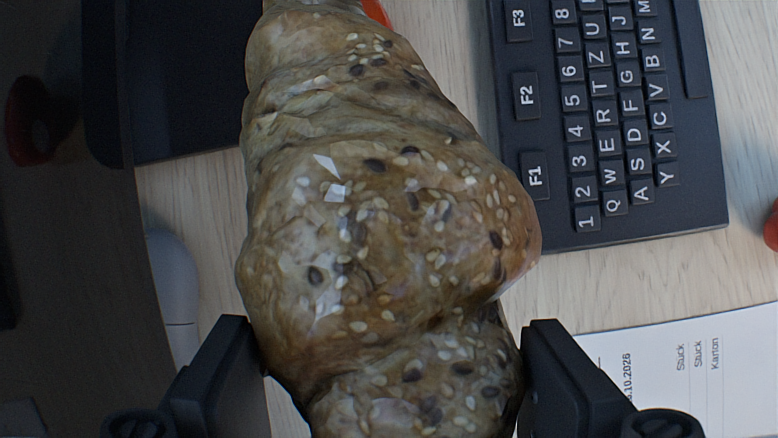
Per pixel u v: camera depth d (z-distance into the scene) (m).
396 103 0.116
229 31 0.355
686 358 0.388
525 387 0.109
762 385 0.395
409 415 0.088
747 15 0.436
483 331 0.105
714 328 0.395
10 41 0.157
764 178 0.419
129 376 0.201
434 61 0.390
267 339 0.094
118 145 0.247
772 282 0.409
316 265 0.093
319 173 0.100
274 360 0.093
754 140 0.422
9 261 0.138
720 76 0.424
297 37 0.126
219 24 0.354
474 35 0.397
